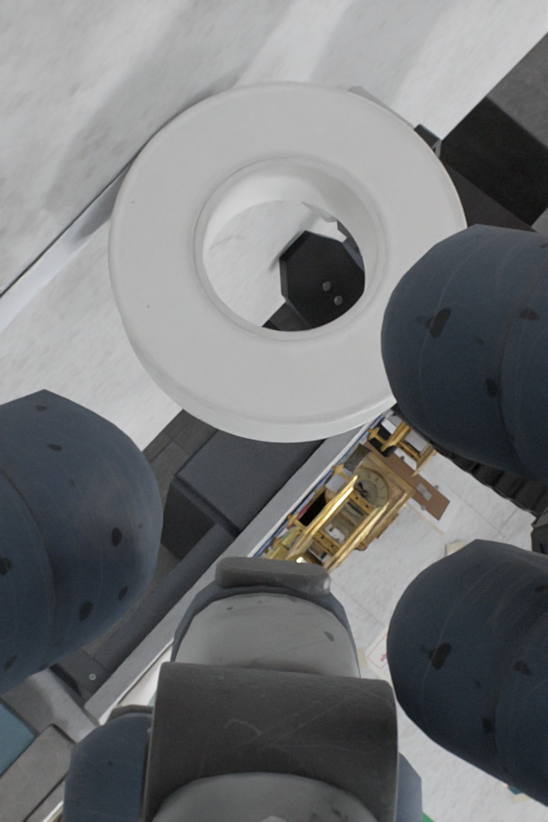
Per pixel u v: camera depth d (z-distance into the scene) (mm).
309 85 180
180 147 178
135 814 132
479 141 2305
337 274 338
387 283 176
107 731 137
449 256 83
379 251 177
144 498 88
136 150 178
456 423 82
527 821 2454
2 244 162
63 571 81
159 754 94
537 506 317
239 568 121
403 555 2560
